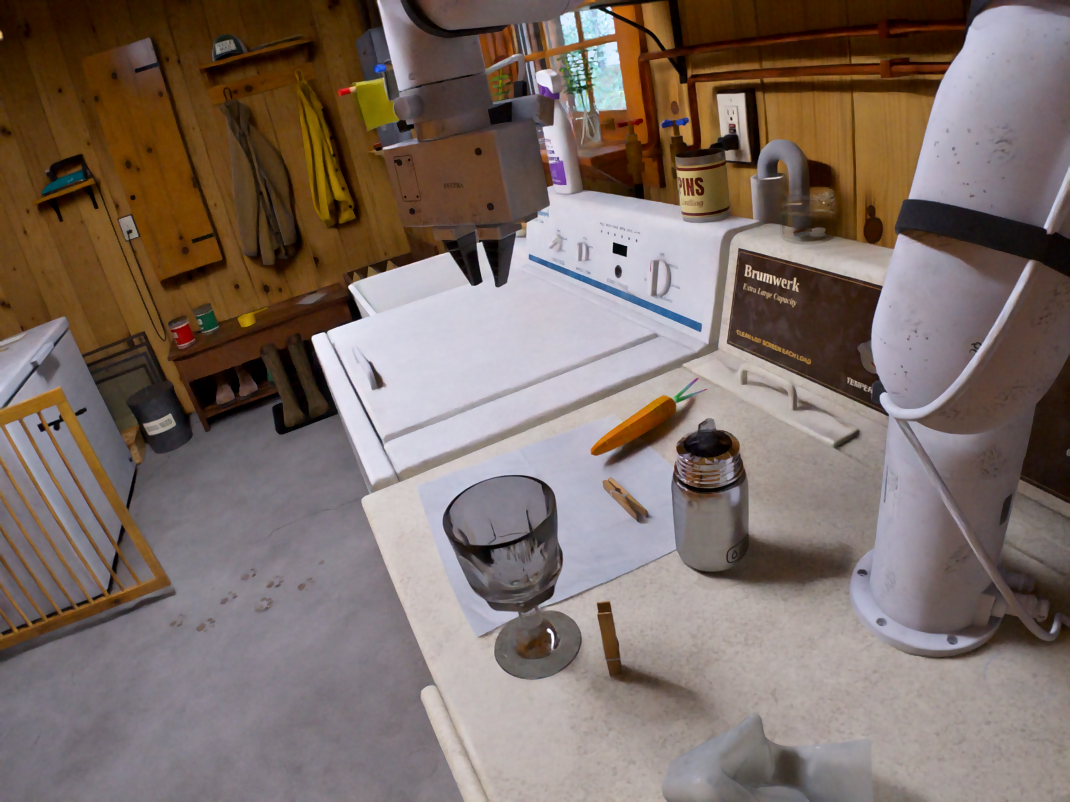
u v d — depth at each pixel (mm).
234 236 3325
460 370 1035
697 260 951
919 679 410
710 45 1000
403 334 1241
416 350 1151
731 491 506
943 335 271
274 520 2397
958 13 647
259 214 3197
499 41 1825
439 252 3332
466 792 622
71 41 2621
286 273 3519
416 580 616
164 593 2090
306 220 3468
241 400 3322
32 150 2711
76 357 2614
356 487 2507
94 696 1673
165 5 2763
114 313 3168
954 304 262
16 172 2708
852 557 531
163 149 2904
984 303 253
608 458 741
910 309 280
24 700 1673
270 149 3149
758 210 1006
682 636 498
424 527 690
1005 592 306
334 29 3170
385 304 1970
